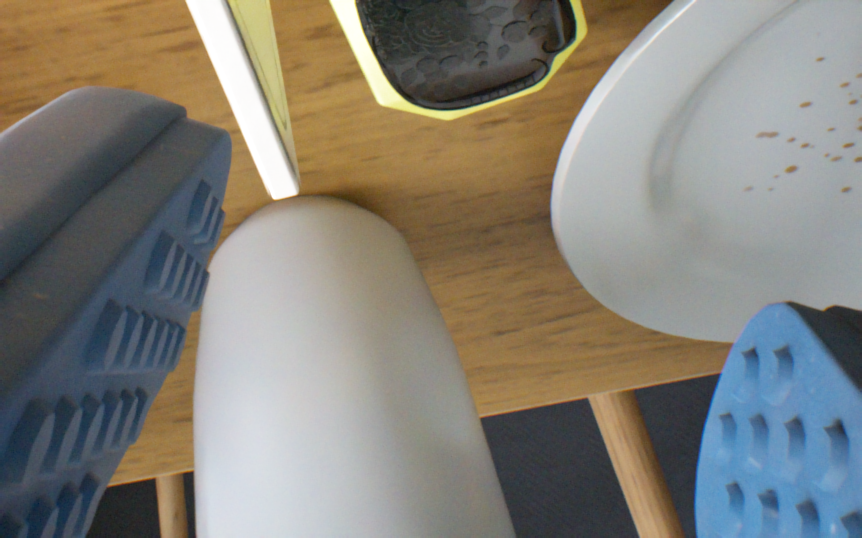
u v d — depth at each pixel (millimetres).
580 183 270
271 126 116
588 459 912
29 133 56
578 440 924
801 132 284
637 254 298
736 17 238
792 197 304
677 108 260
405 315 254
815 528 51
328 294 253
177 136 62
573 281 334
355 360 240
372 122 273
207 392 254
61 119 59
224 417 243
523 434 935
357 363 239
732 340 332
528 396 381
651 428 922
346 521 213
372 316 250
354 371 238
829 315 61
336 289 255
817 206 308
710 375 947
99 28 241
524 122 280
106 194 51
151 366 56
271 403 236
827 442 51
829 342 57
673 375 382
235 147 273
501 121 278
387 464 222
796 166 292
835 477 51
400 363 242
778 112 277
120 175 54
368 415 230
